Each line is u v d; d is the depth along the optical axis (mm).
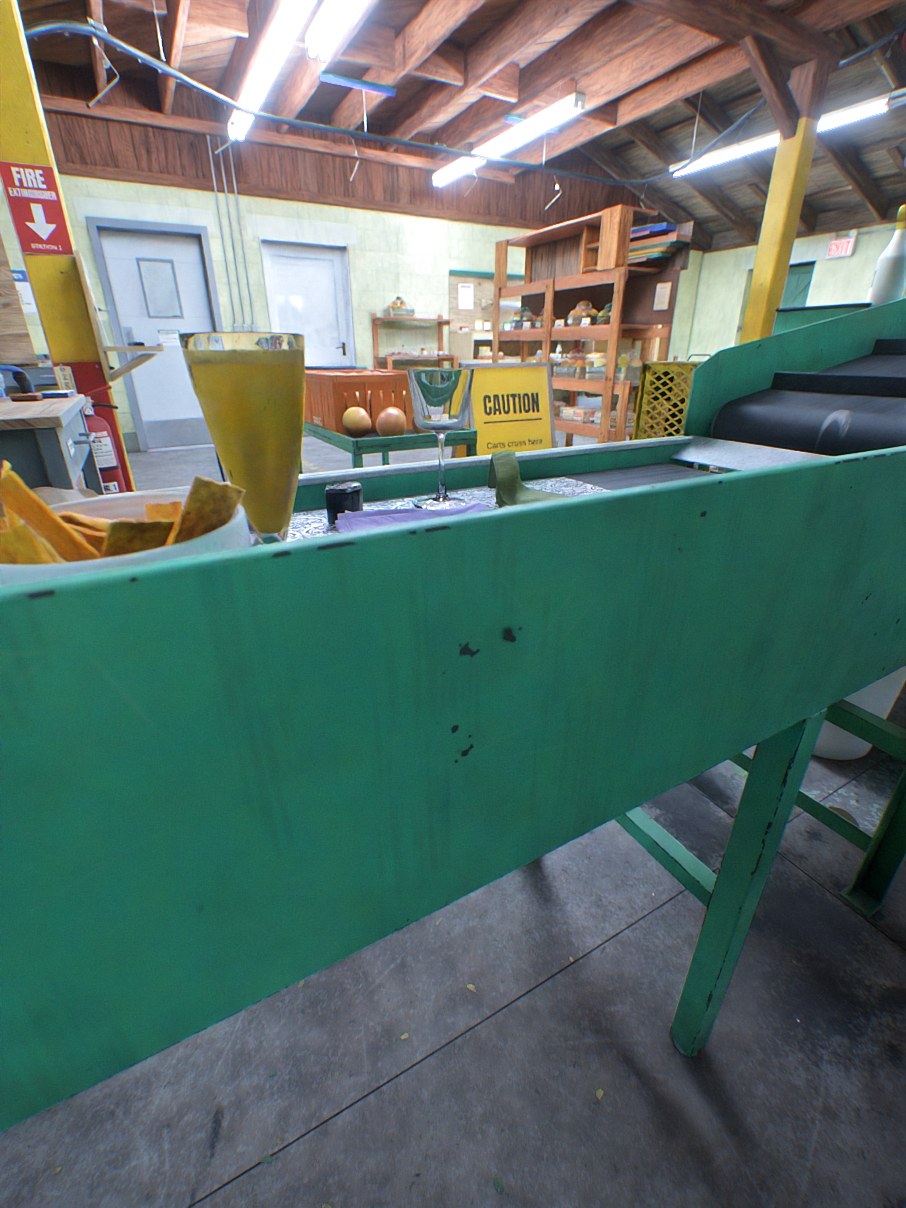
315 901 289
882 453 411
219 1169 693
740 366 960
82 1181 680
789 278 7665
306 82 4386
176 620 199
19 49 1907
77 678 190
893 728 928
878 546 465
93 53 4022
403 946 960
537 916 1011
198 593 200
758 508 355
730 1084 774
